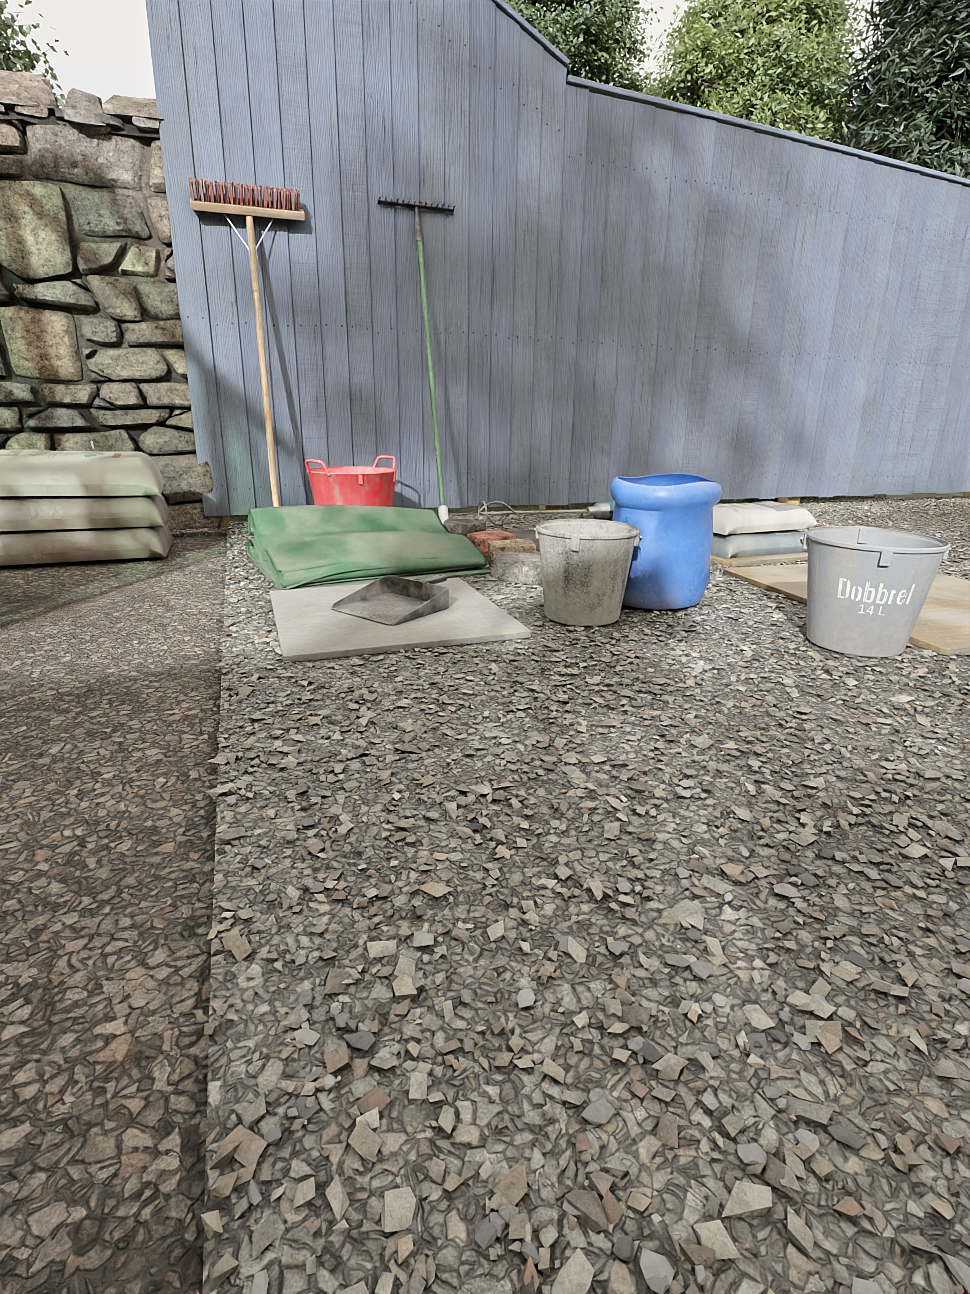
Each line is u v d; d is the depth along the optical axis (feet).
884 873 2.635
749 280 12.148
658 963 2.211
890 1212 1.502
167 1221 1.520
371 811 3.037
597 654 5.084
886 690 4.477
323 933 2.318
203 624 5.874
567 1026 1.972
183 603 6.510
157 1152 1.666
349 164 9.433
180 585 7.184
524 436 11.603
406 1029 1.963
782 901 2.512
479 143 9.919
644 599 6.135
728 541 8.408
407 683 4.464
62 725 3.948
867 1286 1.356
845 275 12.823
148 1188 1.585
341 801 3.115
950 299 13.878
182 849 2.846
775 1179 1.556
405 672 4.636
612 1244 1.442
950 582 7.311
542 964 2.203
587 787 3.239
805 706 4.219
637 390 12.080
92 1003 2.090
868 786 3.302
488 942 2.295
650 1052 1.876
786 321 12.697
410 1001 2.061
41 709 4.155
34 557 7.782
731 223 11.688
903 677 4.719
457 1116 1.709
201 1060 1.913
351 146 9.370
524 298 10.866
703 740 3.697
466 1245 1.436
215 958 2.192
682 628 5.679
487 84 9.699
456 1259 1.411
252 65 8.696
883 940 2.305
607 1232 1.464
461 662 4.888
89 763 3.527
